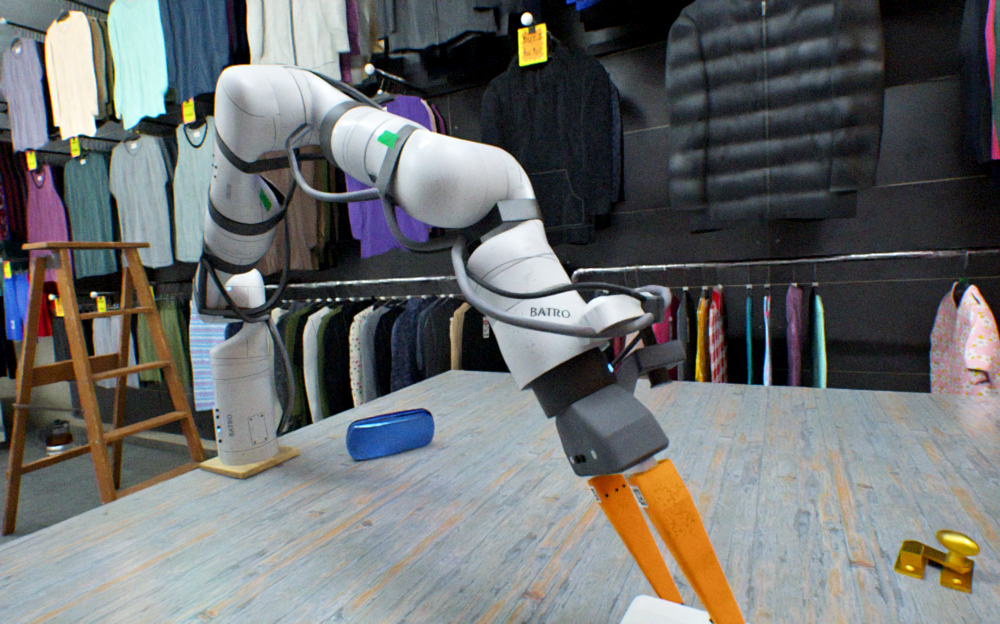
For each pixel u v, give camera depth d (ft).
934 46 5.006
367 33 6.746
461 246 1.354
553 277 1.251
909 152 5.172
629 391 1.235
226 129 1.909
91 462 11.384
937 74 5.016
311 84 1.946
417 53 6.302
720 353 5.278
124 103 8.966
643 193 6.392
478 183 1.303
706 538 0.985
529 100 5.743
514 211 1.368
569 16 6.594
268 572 1.920
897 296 5.332
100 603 1.800
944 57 4.980
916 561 1.683
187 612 1.720
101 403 12.883
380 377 6.553
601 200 5.481
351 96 7.592
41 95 9.905
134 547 2.168
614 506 1.329
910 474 2.357
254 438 2.939
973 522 1.939
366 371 6.622
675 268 5.389
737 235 5.958
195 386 9.378
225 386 2.886
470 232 1.400
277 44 6.883
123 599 1.814
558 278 1.260
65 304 7.500
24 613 1.773
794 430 3.000
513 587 1.736
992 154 3.839
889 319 5.382
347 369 7.156
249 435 2.924
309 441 3.381
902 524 1.957
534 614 1.598
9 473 8.034
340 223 7.937
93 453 7.398
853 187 4.000
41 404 14.401
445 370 6.564
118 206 9.762
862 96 3.928
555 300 1.218
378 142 1.484
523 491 2.447
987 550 1.765
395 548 2.026
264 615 1.678
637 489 1.010
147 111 8.711
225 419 2.905
